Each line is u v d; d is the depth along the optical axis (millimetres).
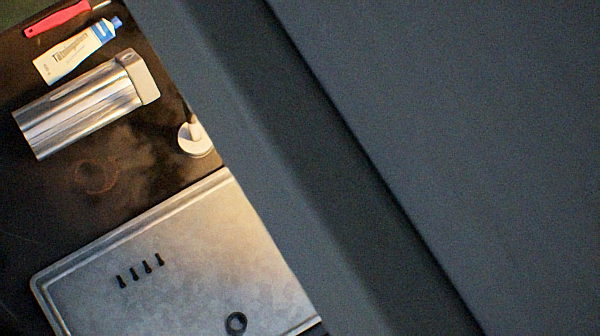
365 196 223
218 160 2090
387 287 217
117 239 2035
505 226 175
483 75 152
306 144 226
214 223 2051
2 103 2123
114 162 2089
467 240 196
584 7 119
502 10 137
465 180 181
